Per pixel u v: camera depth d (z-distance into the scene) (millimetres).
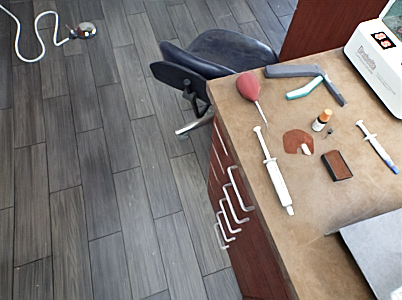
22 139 1490
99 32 1891
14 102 1600
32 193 1353
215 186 985
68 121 1551
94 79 1701
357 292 397
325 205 454
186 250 1243
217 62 1119
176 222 1300
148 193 1364
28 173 1400
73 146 1478
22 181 1380
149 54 1812
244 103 549
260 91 564
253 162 487
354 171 484
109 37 1875
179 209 1330
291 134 517
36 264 1208
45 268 1201
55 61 1756
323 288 397
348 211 450
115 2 2040
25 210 1314
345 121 534
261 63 1123
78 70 1728
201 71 792
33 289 1164
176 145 1497
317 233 432
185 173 1420
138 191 1368
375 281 358
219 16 2005
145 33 1902
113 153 1464
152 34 1900
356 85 576
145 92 1664
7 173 1398
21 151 1456
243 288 994
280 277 529
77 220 1296
